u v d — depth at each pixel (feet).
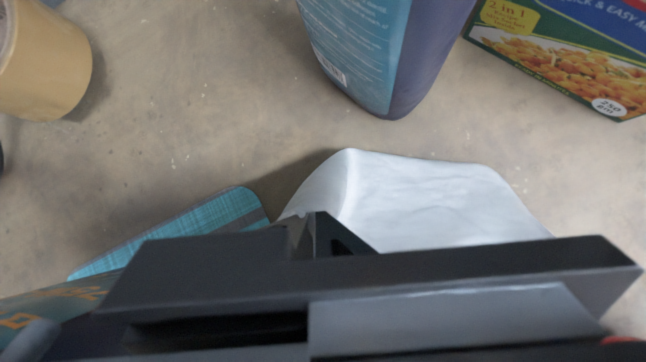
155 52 0.867
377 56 0.425
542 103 0.667
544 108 0.665
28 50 0.582
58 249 0.894
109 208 0.868
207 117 0.823
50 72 0.629
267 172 0.781
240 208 0.784
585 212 0.640
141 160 0.856
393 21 0.332
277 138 0.781
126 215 0.856
